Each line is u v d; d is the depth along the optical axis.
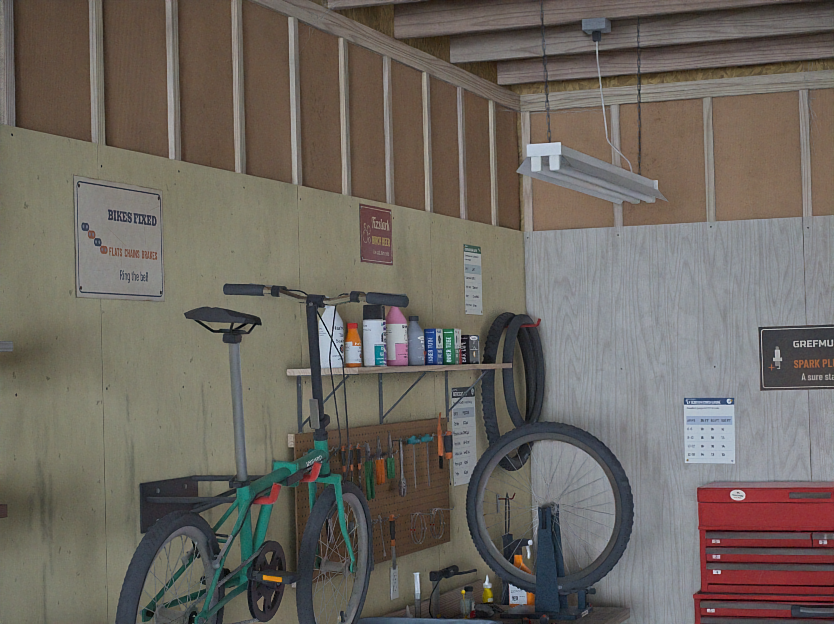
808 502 7.025
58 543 4.250
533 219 7.918
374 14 6.469
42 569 4.181
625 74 7.445
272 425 5.393
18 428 4.109
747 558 7.089
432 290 6.767
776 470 7.504
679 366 7.657
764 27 6.619
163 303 4.780
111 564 4.477
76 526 4.329
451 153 7.084
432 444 6.632
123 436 4.556
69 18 4.416
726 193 7.618
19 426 4.113
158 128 4.826
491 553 6.855
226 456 5.097
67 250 4.335
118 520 4.517
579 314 7.817
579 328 7.816
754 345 7.546
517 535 7.661
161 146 4.838
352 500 5.116
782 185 7.535
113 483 4.501
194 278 4.952
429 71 6.823
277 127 5.547
